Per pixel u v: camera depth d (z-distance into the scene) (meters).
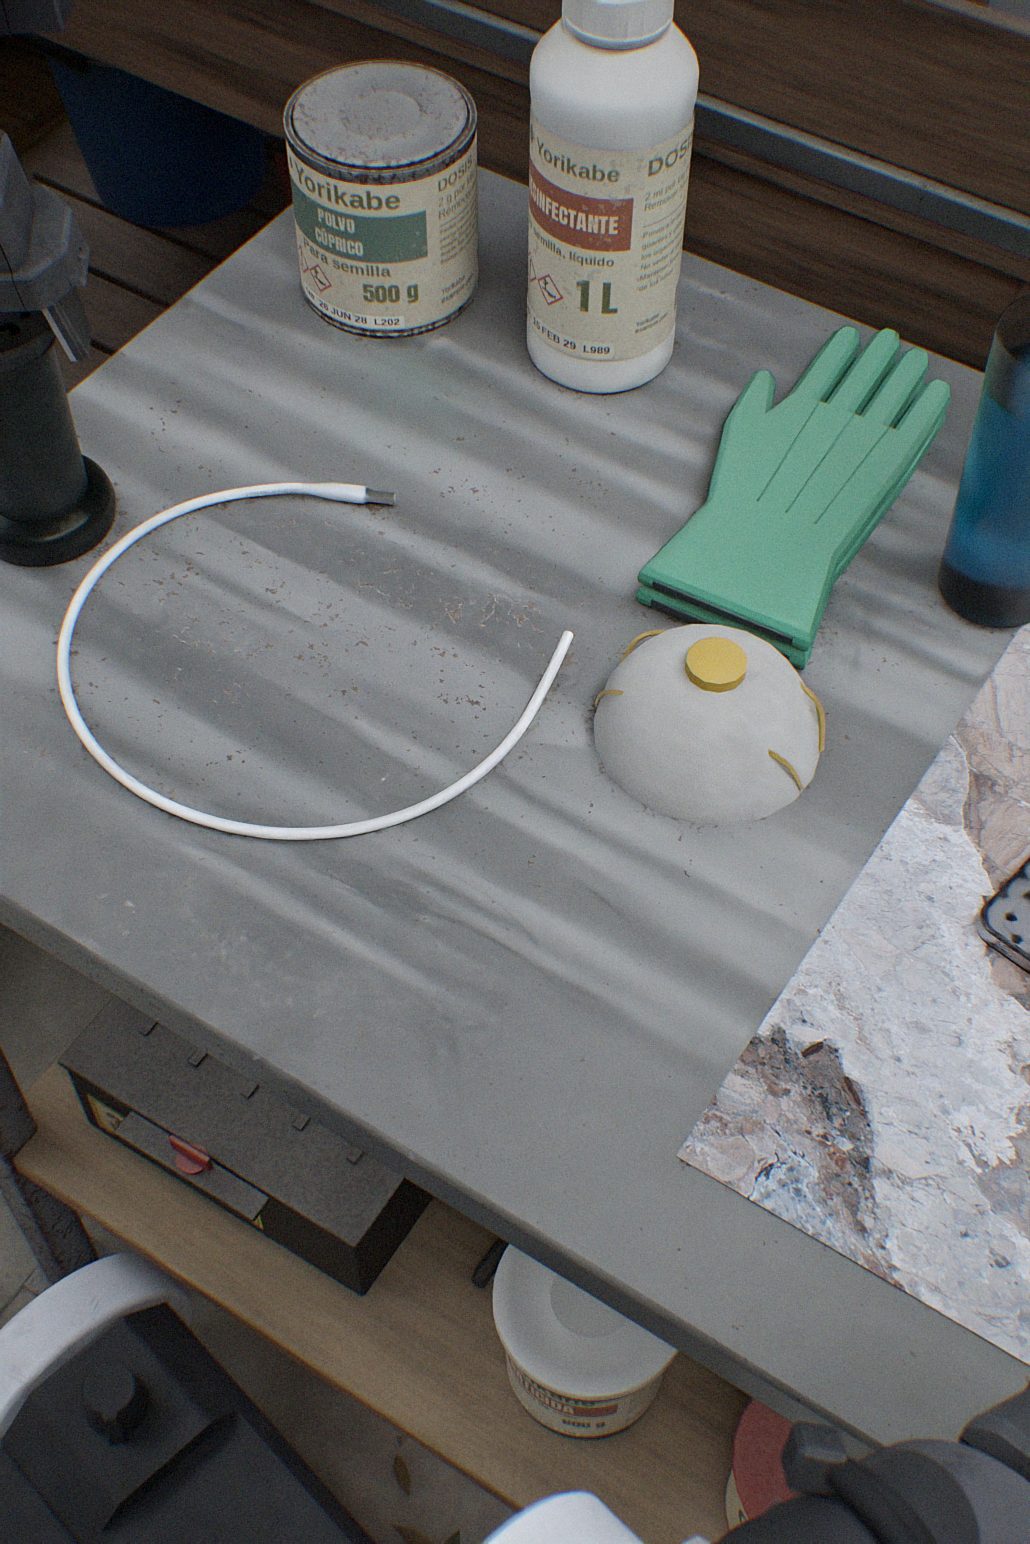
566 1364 1.140
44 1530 1.301
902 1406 0.732
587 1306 1.162
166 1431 1.300
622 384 1.073
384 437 1.057
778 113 1.133
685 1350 0.767
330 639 0.966
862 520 0.983
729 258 1.237
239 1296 1.289
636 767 0.894
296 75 1.349
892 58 1.062
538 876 0.879
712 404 1.075
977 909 0.869
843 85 1.093
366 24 1.266
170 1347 1.349
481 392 1.080
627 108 0.926
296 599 0.982
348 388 1.081
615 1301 0.774
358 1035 0.828
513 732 0.922
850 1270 0.765
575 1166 0.791
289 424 1.062
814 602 0.945
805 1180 0.787
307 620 0.974
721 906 0.870
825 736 0.931
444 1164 0.791
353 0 1.257
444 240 1.065
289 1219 1.253
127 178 2.027
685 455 1.050
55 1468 1.302
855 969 0.849
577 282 1.016
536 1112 0.806
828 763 0.921
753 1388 0.753
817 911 0.869
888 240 1.154
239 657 0.958
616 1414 1.190
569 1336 1.151
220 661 0.957
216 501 1.020
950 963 0.851
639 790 0.901
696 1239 0.772
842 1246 0.770
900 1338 0.748
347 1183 1.232
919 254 1.148
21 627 0.969
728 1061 0.822
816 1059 0.821
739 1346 0.745
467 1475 1.228
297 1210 1.221
